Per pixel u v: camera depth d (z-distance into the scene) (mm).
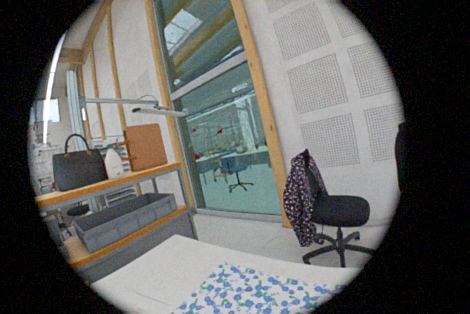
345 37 1331
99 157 977
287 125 1806
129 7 3430
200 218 2739
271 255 1492
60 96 8443
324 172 1643
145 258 635
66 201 672
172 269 542
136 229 924
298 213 1179
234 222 2343
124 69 3833
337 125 1513
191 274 502
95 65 5109
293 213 1185
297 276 398
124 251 838
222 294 398
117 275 537
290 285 375
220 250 604
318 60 1518
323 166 1642
